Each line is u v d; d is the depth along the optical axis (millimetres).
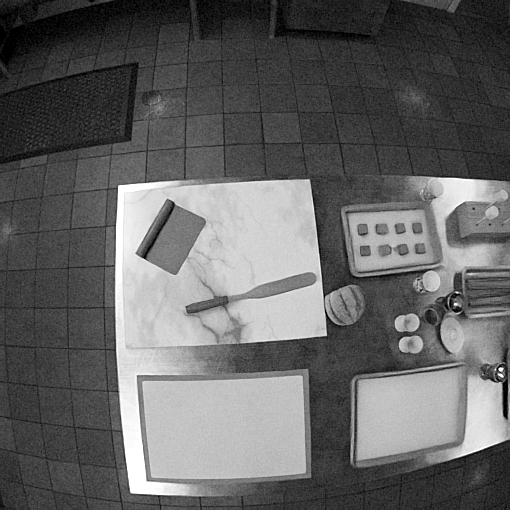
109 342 1734
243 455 809
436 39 2197
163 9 2191
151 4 2206
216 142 1956
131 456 803
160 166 1924
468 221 881
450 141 1998
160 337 838
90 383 1689
